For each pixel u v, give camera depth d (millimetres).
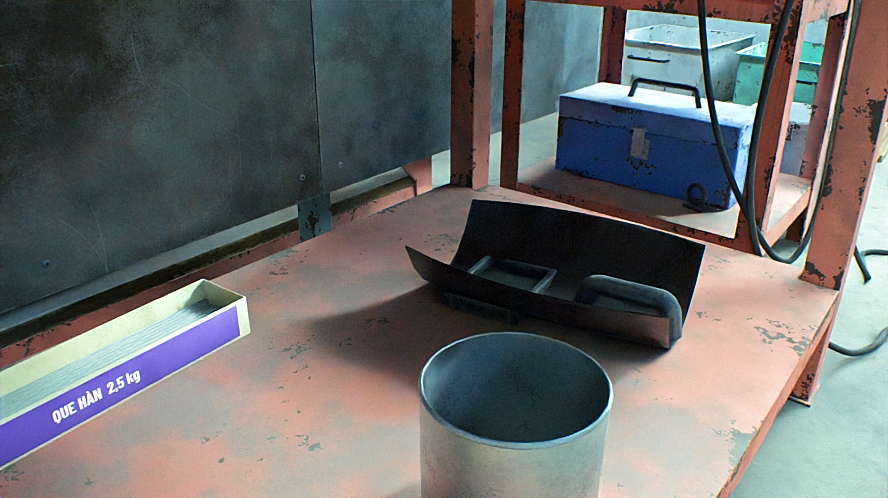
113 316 1010
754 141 947
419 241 1007
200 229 955
